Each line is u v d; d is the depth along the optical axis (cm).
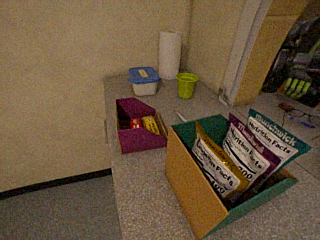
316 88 80.7
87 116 91.6
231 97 58.6
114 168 36.5
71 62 69.1
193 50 77.6
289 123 51.9
